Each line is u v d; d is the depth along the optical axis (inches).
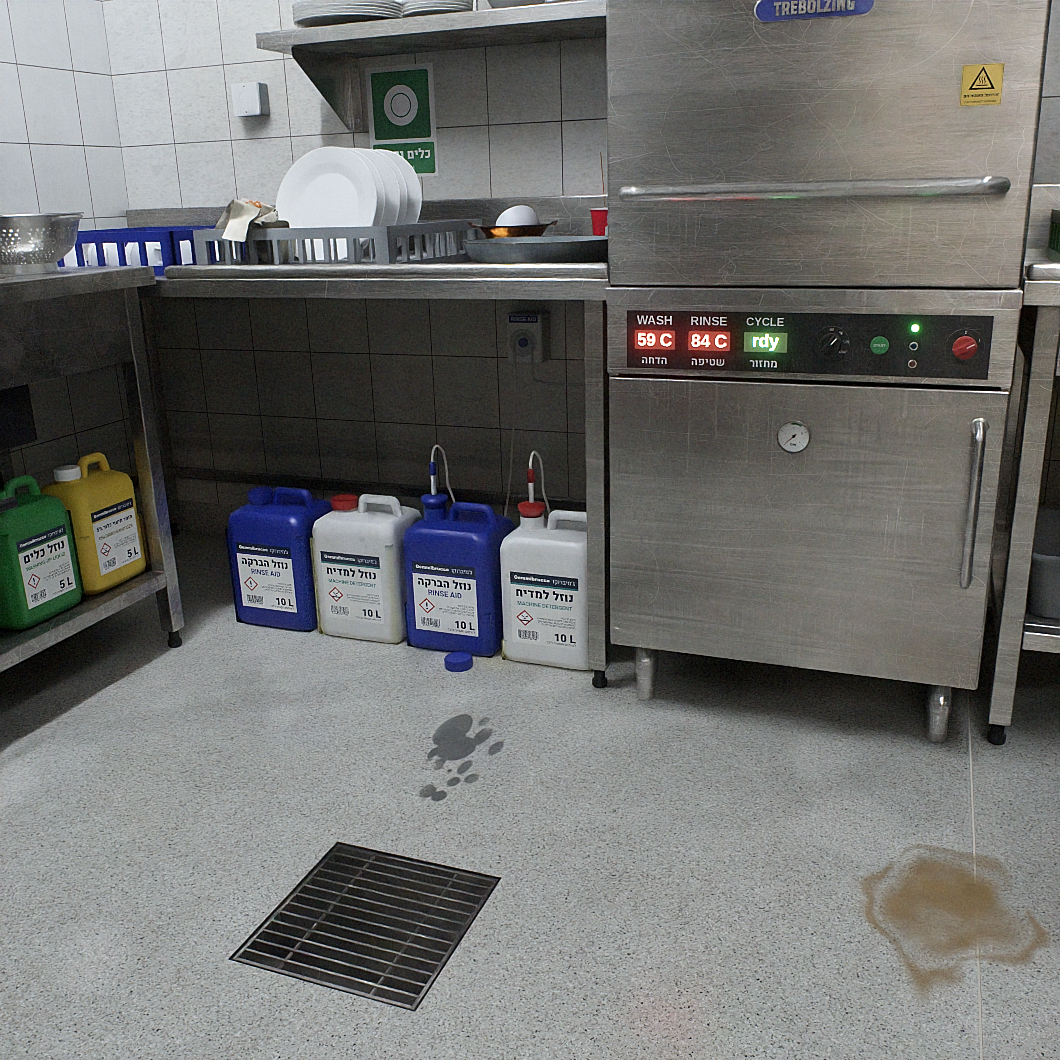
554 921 59.88
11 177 106.69
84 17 113.74
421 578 93.79
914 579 72.42
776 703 84.38
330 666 93.46
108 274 84.13
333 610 98.47
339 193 93.29
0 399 79.26
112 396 122.88
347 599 97.48
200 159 117.27
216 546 127.17
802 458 72.73
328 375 119.65
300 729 82.42
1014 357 65.95
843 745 77.70
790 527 74.51
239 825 69.93
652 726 81.35
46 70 109.59
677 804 70.86
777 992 53.88
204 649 97.76
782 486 73.83
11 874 65.18
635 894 61.91
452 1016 53.11
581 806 71.01
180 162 118.32
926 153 64.28
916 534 71.45
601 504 82.51
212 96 114.37
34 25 107.59
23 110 107.31
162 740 81.26
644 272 72.83
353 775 75.69
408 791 73.46
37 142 109.37
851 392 70.20
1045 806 69.22
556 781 74.09
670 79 68.39
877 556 72.87
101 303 85.45
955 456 69.01
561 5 86.67
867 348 68.91
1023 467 70.43
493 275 78.84
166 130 117.74
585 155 101.69
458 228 97.76
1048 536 84.87
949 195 62.12
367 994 54.84
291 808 71.81
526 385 111.18
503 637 95.79
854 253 67.52
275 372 122.14
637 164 70.80
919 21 62.28
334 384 119.72
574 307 106.70
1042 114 86.90
